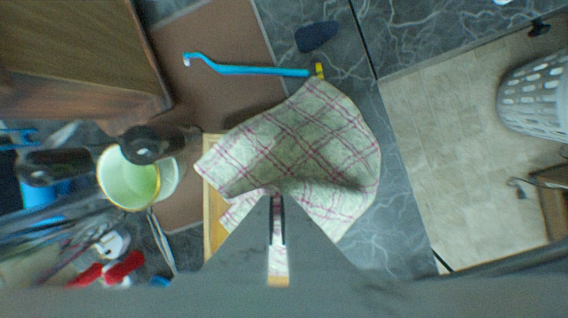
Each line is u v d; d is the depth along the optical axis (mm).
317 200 169
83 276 349
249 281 60
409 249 315
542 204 1159
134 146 199
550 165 1128
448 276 306
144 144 200
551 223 1089
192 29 303
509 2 259
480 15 264
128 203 273
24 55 144
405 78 1148
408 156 1202
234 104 311
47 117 216
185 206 342
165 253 354
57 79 164
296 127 251
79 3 204
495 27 264
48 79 160
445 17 269
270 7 290
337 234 217
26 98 171
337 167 225
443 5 267
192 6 298
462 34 269
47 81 161
